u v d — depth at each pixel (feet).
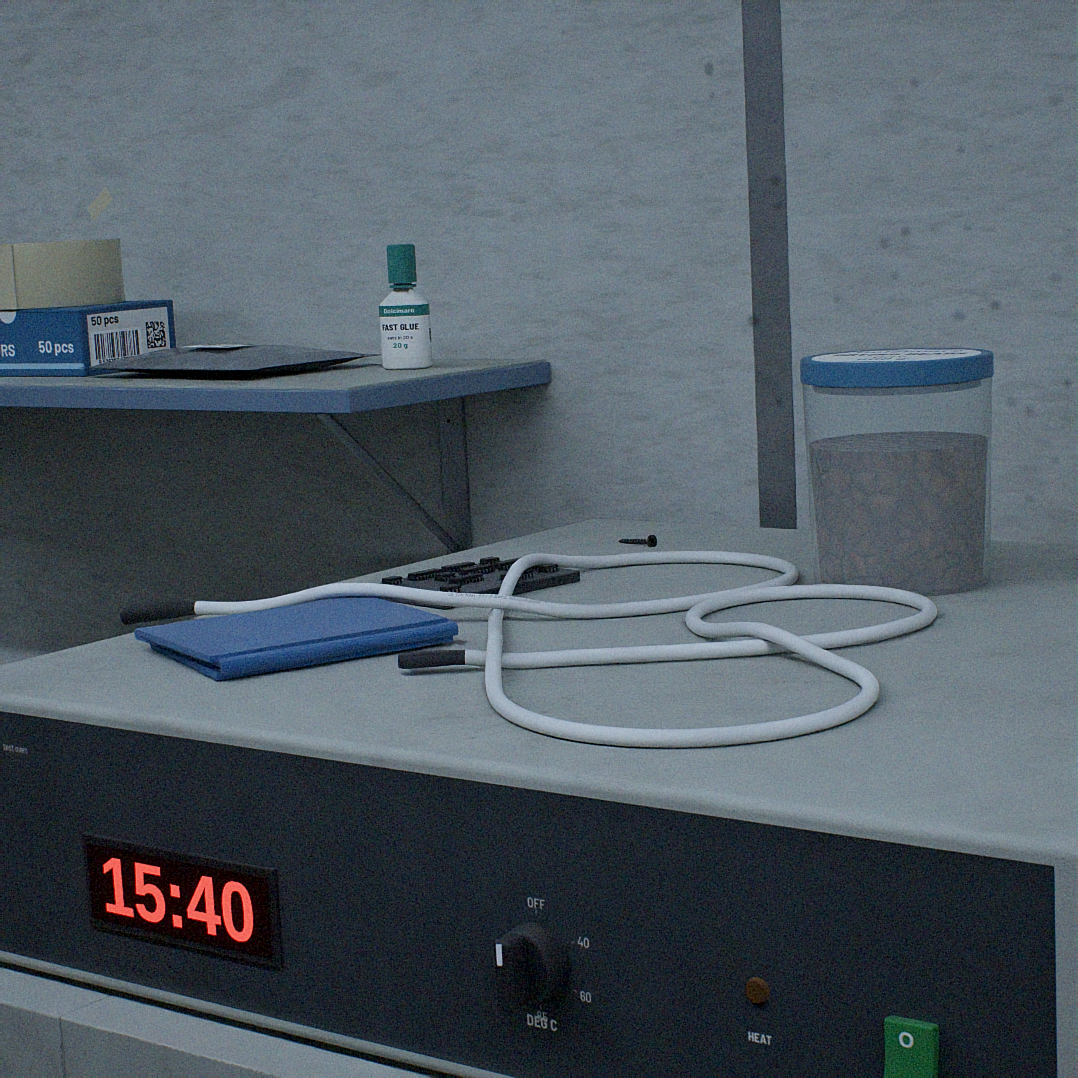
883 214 4.431
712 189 4.662
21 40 5.878
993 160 4.272
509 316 5.038
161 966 3.066
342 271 5.321
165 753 2.994
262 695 3.096
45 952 3.216
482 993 2.712
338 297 5.341
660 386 4.818
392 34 5.117
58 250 5.218
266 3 5.336
